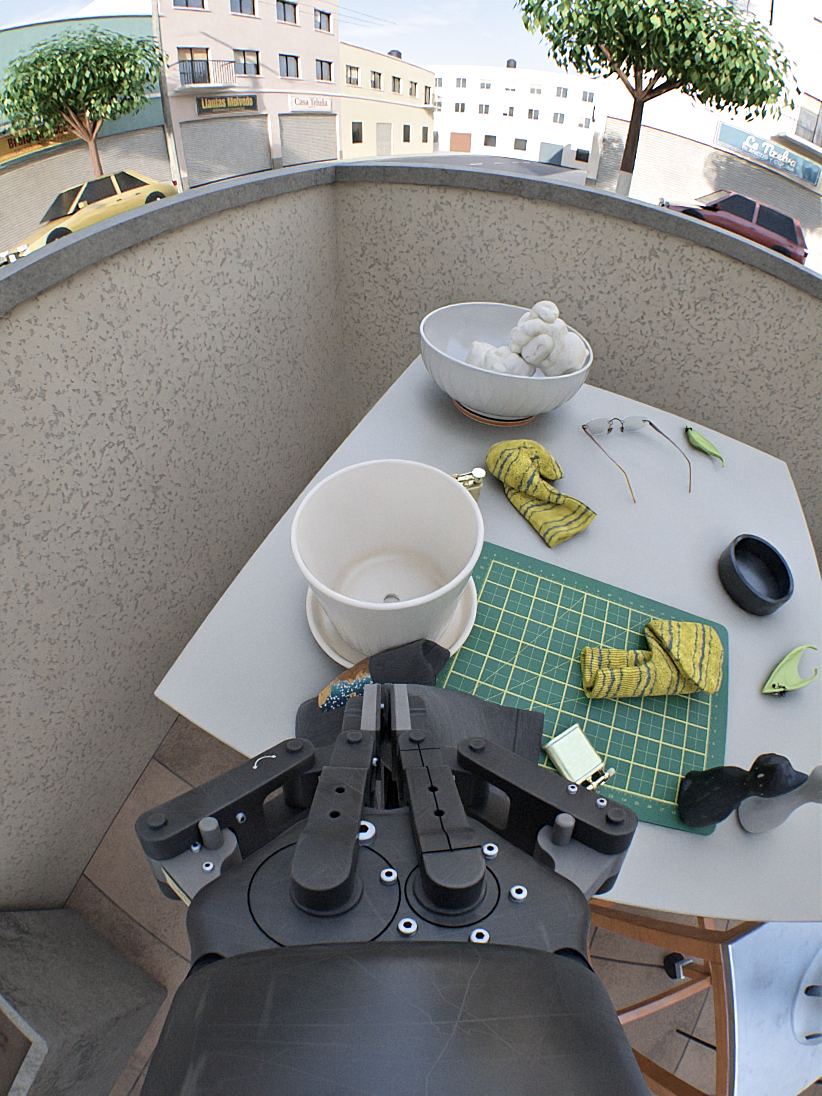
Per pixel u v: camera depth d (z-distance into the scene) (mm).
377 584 398
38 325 412
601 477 516
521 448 465
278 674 352
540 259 825
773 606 360
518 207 755
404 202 840
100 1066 280
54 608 578
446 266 929
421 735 125
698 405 889
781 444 828
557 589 406
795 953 187
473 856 69
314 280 966
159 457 726
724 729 303
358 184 839
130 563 732
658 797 273
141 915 657
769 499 503
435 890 63
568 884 67
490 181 723
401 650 313
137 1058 389
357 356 1243
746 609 381
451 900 62
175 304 624
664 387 905
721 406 858
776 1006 151
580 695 336
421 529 387
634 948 619
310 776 114
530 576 416
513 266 864
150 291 564
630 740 308
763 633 367
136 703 835
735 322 706
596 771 293
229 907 60
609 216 686
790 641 357
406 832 86
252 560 429
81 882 676
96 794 738
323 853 70
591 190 681
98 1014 333
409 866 75
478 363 546
